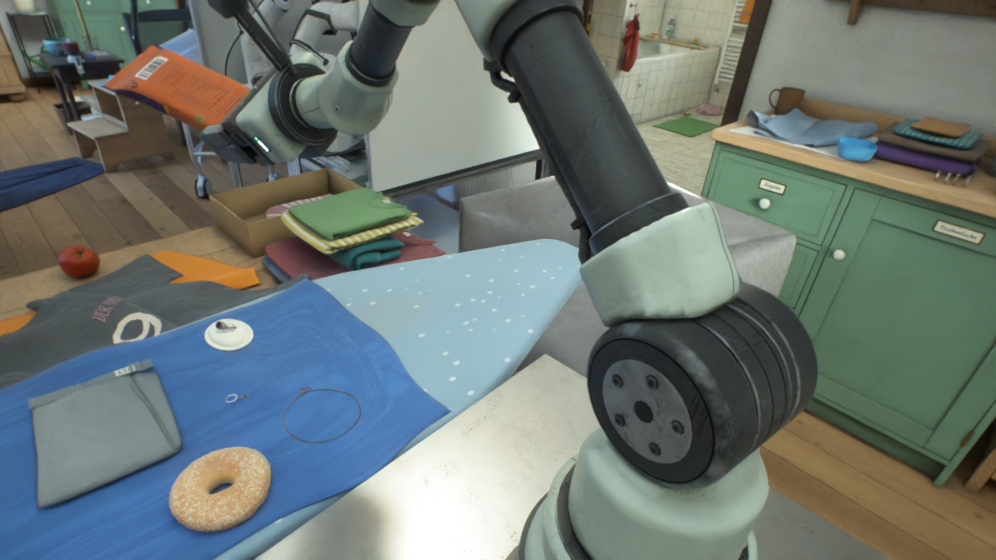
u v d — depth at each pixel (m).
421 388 0.653
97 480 0.507
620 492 0.251
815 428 1.894
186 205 3.085
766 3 2.012
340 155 1.859
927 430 1.668
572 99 0.241
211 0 0.437
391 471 0.530
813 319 1.800
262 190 1.330
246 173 3.534
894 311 1.627
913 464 1.772
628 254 0.222
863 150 1.549
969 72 1.696
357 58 0.394
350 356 0.695
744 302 0.238
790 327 0.233
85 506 0.498
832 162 1.578
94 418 0.565
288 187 1.375
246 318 0.749
